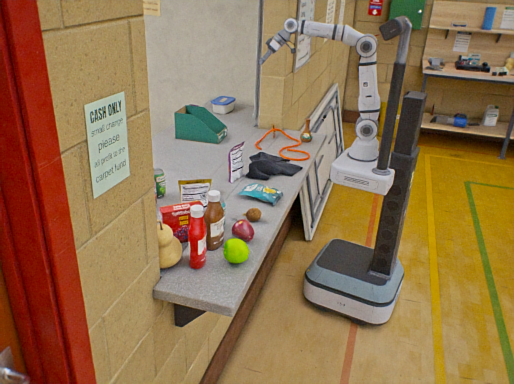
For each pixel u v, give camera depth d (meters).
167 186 2.020
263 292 2.826
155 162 2.250
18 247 0.901
